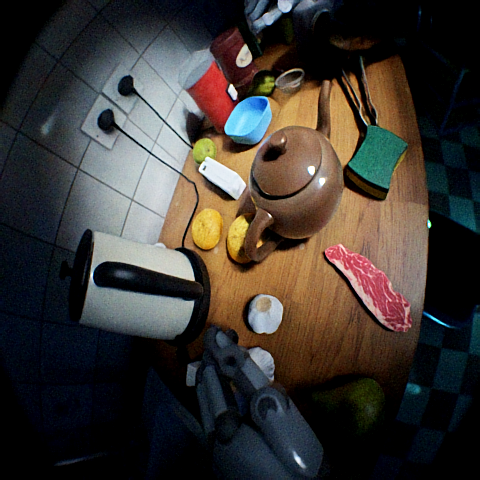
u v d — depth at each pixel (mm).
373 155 202
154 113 394
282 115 347
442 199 696
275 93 380
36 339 202
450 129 677
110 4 207
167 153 453
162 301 244
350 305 199
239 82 444
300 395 197
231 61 388
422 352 597
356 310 193
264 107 353
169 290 191
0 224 142
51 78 172
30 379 174
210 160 367
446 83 557
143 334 239
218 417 83
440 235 528
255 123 377
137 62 317
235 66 401
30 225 196
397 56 226
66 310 267
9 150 139
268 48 471
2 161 130
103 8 199
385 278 176
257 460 63
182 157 498
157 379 333
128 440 260
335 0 314
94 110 264
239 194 342
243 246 270
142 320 222
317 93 314
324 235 242
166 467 325
